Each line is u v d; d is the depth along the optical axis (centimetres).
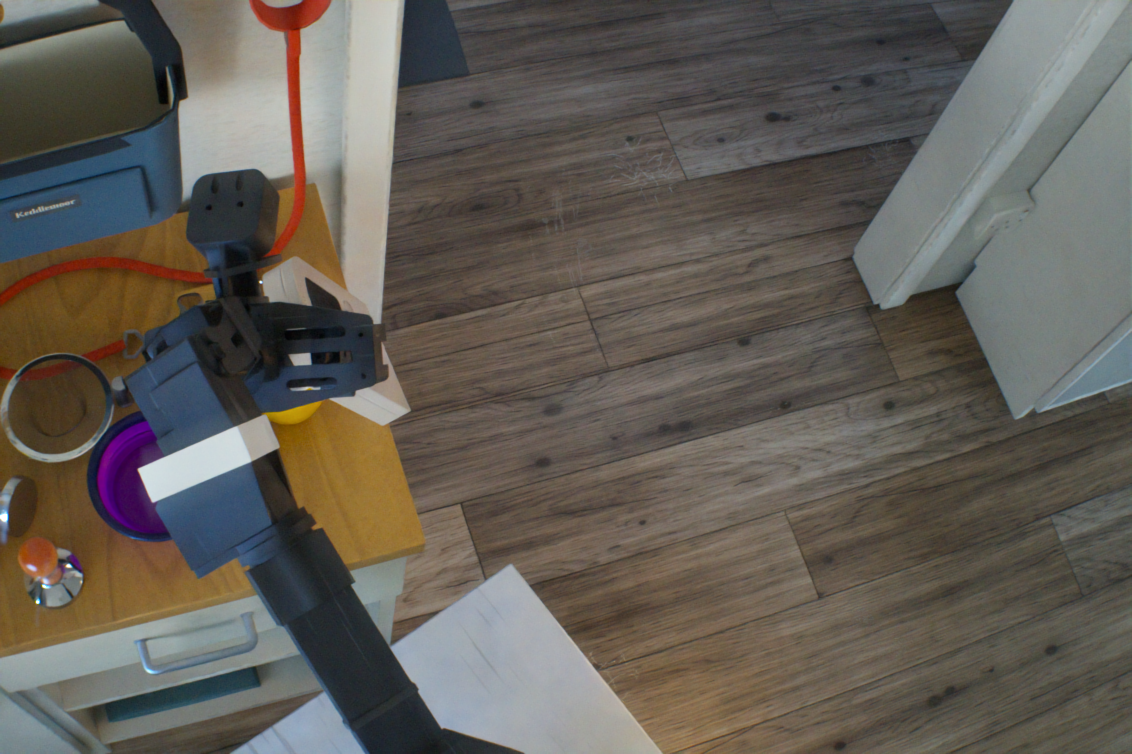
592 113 244.4
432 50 245.0
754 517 214.7
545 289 227.5
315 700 113.4
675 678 201.8
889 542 215.8
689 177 241.1
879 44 262.0
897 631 209.3
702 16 258.3
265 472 68.7
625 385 221.8
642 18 256.0
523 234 231.5
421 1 249.8
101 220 106.7
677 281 231.4
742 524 213.9
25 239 105.1
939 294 237.7
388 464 125.8
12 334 126.2
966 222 208.7
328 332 79.0
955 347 233.4
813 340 230.0
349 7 114.5
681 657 203.3
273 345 77.8
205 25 112.2
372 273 161.3
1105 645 212.4
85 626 115.3
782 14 261.6
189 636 131.4
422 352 219.6
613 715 116.2
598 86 247.3
